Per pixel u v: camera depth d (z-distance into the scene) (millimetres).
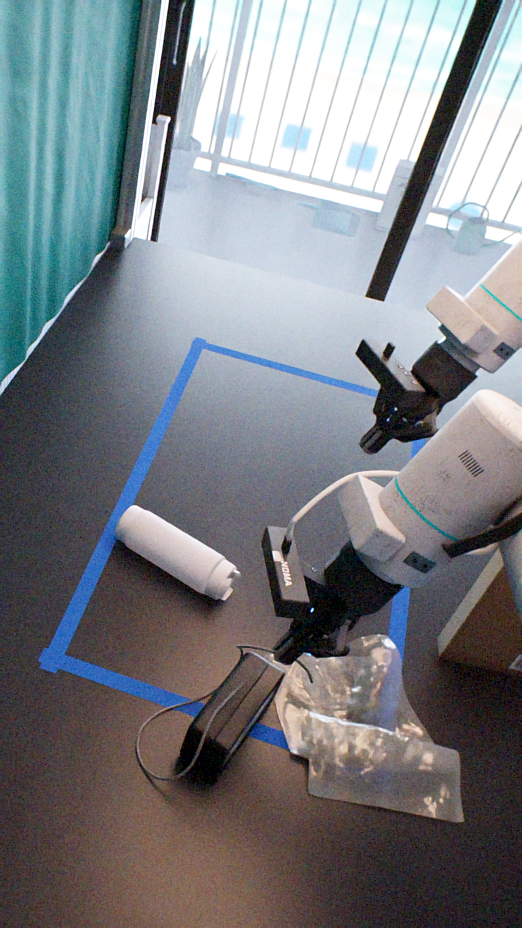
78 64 1364
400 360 1686
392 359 1093
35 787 983
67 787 986
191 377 1577
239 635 1166
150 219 3255
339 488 1400
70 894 902
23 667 1096
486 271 3939
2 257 1320
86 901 899
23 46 1139
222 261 1897
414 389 1044
